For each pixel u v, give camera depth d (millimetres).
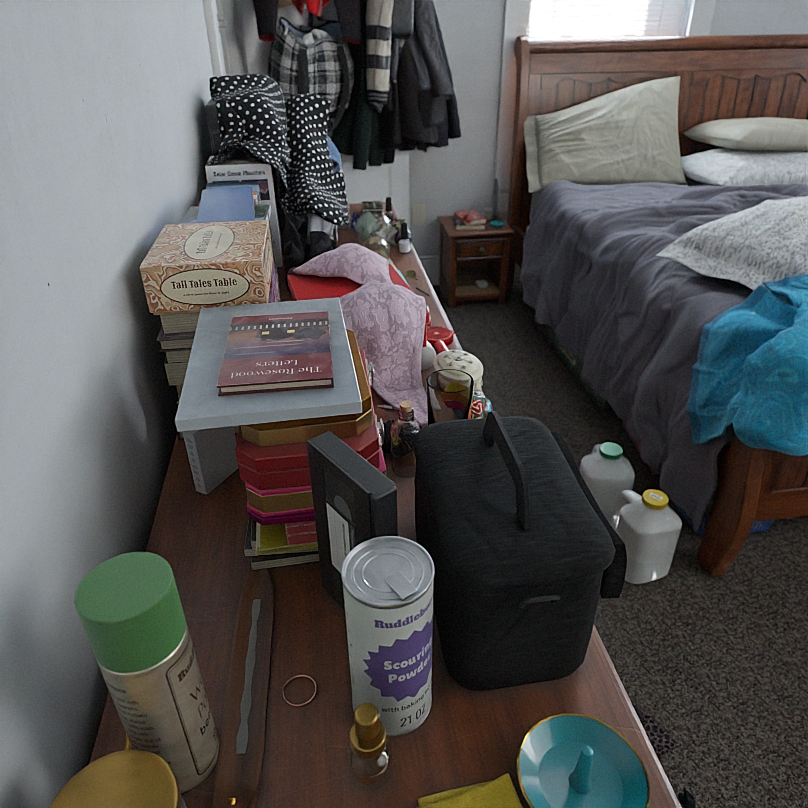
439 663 603
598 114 3074
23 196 539
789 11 3252
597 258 2414
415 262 1506
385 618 467
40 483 526
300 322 738
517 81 3125
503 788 495
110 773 429
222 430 807
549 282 2730
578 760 493
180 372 859
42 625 509
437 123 2861
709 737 1450
